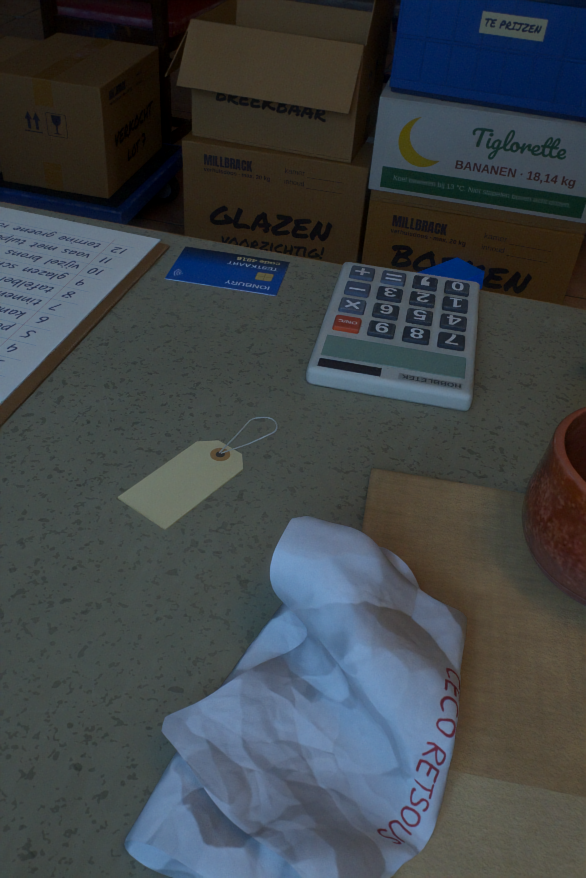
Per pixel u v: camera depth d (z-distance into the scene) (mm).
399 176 1874
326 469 459
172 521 419
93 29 2363
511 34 1661
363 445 478
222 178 1998
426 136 1805
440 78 1754
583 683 356
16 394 488
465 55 1712
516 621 380
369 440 482
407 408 508
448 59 1725
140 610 377
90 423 477
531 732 337
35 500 426
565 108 1716
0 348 522
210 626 372
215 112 1936
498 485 459
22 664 351
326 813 292
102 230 656
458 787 316
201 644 364
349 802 302
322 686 343
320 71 1768
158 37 2313
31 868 288
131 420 481
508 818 308
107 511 423
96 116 1927
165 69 2368
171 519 420
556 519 365
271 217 2032
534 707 346
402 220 1948
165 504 428
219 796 290
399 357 524
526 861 297
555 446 370
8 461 448
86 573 391
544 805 313
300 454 468
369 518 425
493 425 500
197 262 632
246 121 1927
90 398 495
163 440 469
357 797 305
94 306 567
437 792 297
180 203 2456
